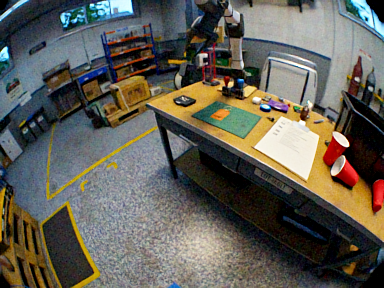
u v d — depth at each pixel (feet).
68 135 6.999
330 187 0.888
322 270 1.108
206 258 2.405
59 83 8.344
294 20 4.608
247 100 2.343
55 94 8.562
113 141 5.924
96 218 3.206
